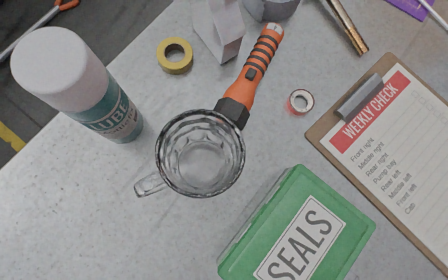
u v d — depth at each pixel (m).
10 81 1.237
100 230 0.371
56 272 0.357
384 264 0.382
